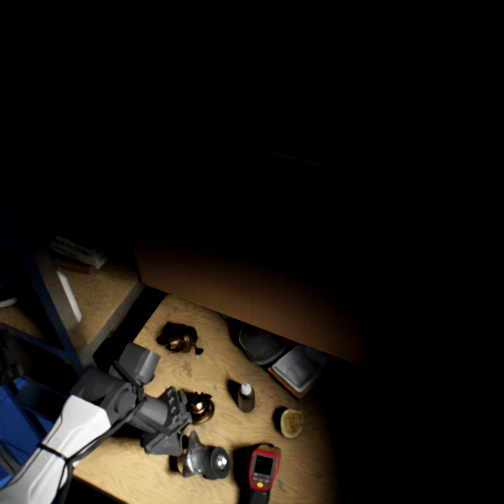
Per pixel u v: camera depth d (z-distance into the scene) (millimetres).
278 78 782
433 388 1213
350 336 868
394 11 821
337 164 1058
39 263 979
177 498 1069
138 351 908
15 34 810
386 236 799
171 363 1274
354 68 740
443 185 889
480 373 1235
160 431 930
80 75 1209
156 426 925
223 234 847
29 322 1266
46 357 1504
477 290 1121
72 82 1235
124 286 1331
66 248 1371
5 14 857
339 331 872
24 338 1271
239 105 1066
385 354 1275
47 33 836
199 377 1248
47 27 833
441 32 812
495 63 665
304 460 1113
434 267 1133
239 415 1183
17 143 1072
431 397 1199
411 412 1177
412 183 1011
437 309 1214
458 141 675
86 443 798
